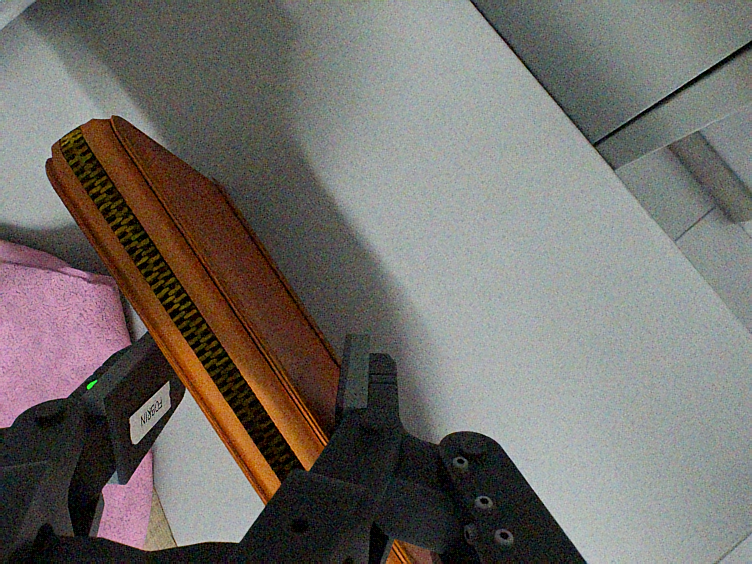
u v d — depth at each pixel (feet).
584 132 0.906
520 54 0.904
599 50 0.733
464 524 0.258
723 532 0.710
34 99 0.720
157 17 0.724
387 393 0.376
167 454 0.707
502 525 0.241
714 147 3.397
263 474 0.379
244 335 0.390
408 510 0.297
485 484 0.267
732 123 3.143
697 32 0.581
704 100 0.648
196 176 0.574
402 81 0.724
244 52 0.724
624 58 0.703
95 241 0.393
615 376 0.715
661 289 0.718
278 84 0.723
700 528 0.710
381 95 0.723
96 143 0.385
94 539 0.236
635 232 0.720
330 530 0.216
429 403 0.712
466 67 0.725
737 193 3.455
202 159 0.719
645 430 0.713
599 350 0.715
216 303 0.387
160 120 0.720
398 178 0.720
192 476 0.707
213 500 0.706
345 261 0.716
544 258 0.719
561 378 0.714
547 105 0.725
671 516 0.710
